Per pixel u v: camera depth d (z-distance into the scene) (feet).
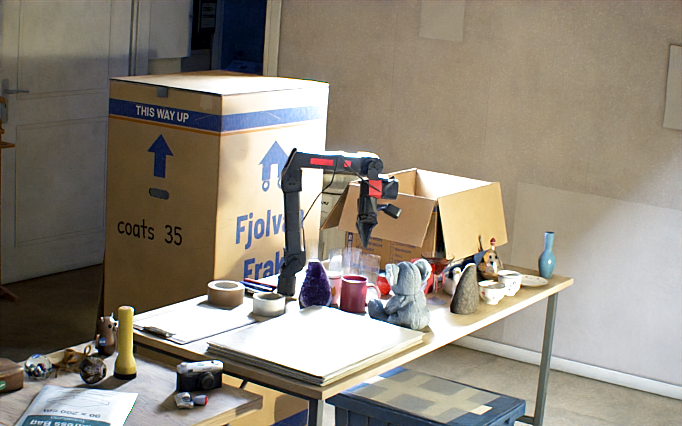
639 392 17.292
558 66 17.529
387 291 12.550
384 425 13.523
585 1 17.142
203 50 24.700
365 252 13.461
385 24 19.119
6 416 8.878
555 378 17.756
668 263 16.937
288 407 14.634
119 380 9.884
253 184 13.320
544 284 13.185
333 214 13.751
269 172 13.531
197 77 14.115
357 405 13.615
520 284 13.155
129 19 21.943
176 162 13.102
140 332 10.774
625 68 16.934
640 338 17.326
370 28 19.287
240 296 11.839
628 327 17.417
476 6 18.162
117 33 21.760
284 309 11.817
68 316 19.134
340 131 19.876
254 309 11.592
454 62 18.508
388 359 10.526
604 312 17.611
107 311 14.040
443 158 18.842
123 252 13.756
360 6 19.339
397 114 19.214
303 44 20.071
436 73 18.713
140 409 9.289
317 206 14.446
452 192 14.415
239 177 13.092
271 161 13.530
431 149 18.944
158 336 10.684
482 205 13.656
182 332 10.821
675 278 16.902
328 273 12.204
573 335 17.948
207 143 12.814
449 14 18.444
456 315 11.992
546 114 17.744
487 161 18.410
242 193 13.183
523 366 18.236
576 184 17.615
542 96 17.742
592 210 17.521
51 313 19.213
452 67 18.539
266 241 13.704
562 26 17.404
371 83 19.414
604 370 17.679
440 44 18.605
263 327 10.894
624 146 17.103
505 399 13.819
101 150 21.955
